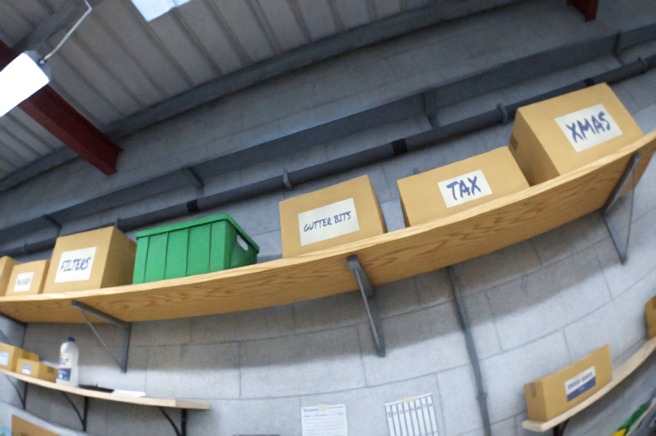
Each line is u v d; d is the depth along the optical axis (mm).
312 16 1828
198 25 1812
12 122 2216
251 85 2208
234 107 2123
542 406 535
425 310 1011
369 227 923
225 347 1194
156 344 1301
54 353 1444
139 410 1117
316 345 1081
